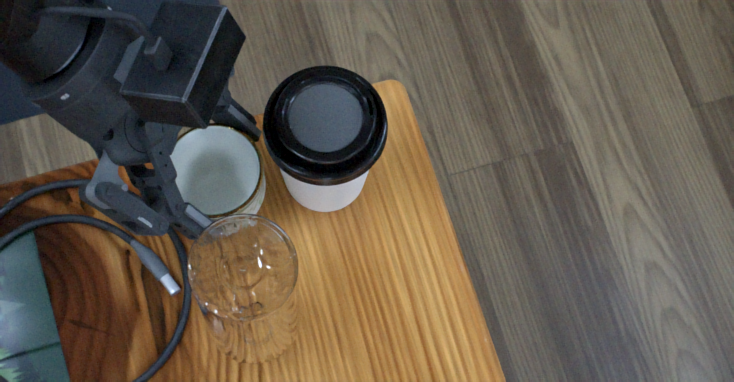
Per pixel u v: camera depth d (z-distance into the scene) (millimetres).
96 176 757
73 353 854
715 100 1733
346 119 808
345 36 1747
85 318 863
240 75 1721
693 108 1727
